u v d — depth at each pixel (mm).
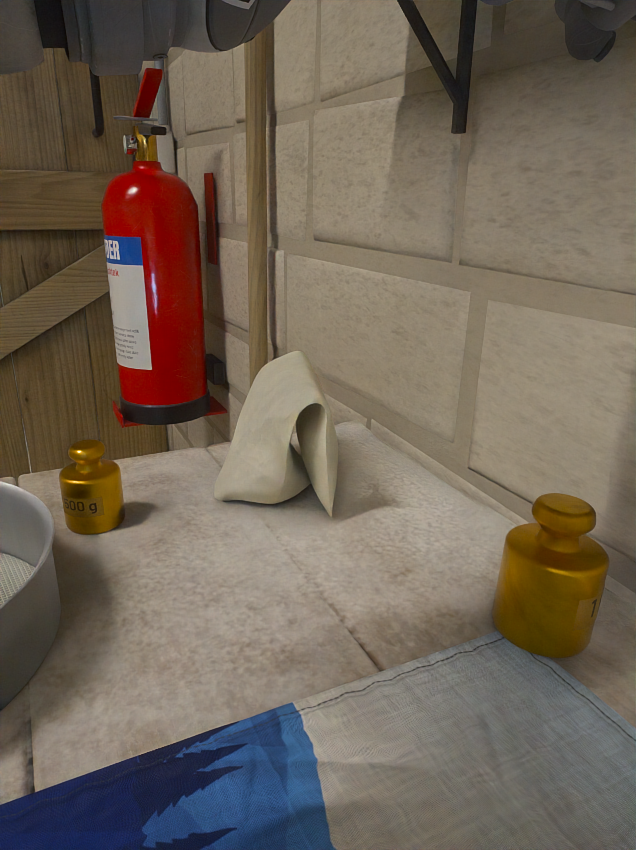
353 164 580
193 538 413
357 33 546
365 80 545
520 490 438
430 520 440
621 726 269
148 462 531
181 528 427
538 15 368
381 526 431
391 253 553
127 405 1003
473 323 465
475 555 399
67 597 353
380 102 531
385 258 563
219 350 1080
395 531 425
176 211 903
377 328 588
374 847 217
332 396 704
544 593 296
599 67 336
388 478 505
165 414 992
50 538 314
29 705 305
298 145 686
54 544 406
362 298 605
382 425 611
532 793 238
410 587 366
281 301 794
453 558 396
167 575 373
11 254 1336
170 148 1141
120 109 1337
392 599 355
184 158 1118
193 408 1015
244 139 832
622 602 355
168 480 498
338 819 227
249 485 446
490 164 420
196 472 513
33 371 1433
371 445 571
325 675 298
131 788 238
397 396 573
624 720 272
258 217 754
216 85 896
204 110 962
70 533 419
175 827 224
